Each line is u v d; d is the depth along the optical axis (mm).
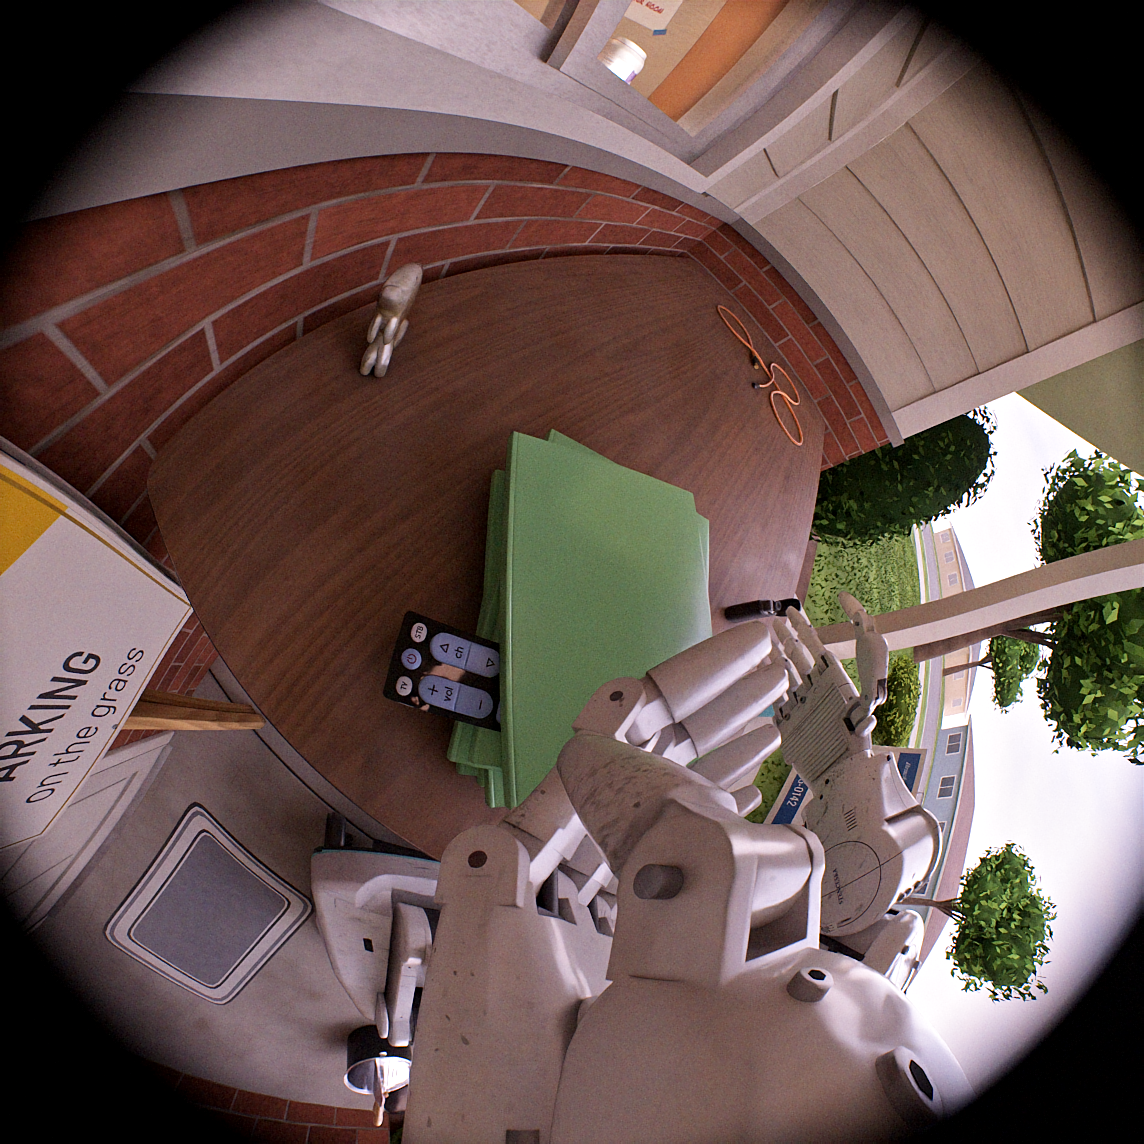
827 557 2287
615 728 70
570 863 62
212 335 129
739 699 88
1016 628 2395
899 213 247
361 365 237
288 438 208
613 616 243
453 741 201
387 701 217
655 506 295
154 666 176
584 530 250
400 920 373
